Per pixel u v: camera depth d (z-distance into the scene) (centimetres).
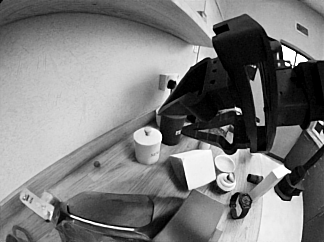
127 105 45.2
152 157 36.0
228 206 25.8
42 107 17.6
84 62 23.5
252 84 151.7
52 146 22.4
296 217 20.9
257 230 16.9
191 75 9.4
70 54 19.1
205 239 13.9
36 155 17.7
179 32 41.4
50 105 19.5
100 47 25.3
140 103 51.8
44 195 14.0
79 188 24.8
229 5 106.4
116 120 42.9
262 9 79.0
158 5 17.0
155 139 34.4
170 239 14.1
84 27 18.0
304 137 104.5
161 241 13.6
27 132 14.7
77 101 26.5
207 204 20.8
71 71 21.5
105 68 30.2
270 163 60.4
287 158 139.3
